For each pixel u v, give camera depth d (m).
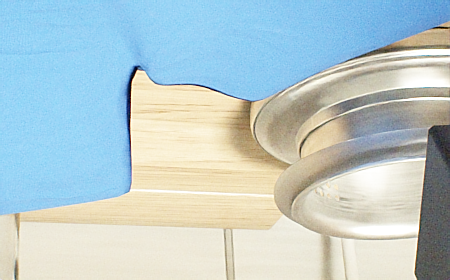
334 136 0.330
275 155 0.377
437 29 0.315
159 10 0.260
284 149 0.366
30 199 0.283
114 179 0.293
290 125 0.347
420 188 0.381
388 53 0.313
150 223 0.467
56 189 0.284
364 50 0.298
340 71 0.319
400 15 0.283
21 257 0.452
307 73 0.307
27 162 0.270
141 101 0.352
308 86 0.326
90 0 0.253
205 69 0.295
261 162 0.408
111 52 0.272
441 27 0.317
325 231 0.369
